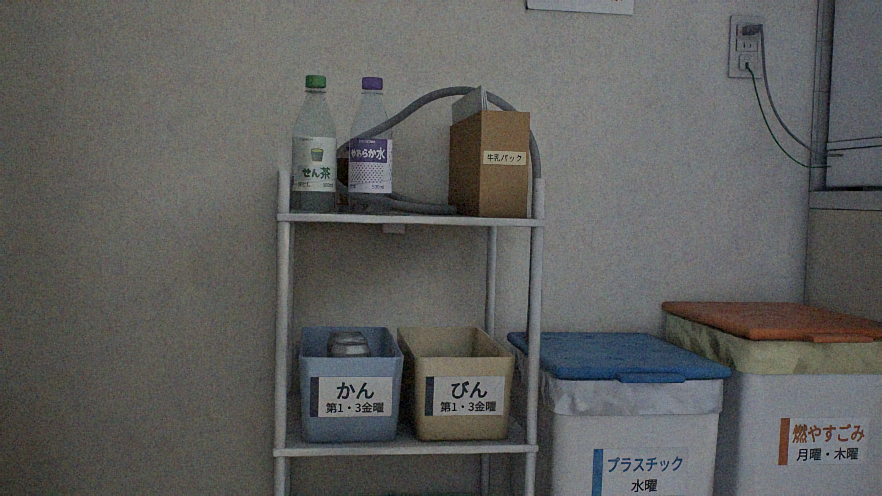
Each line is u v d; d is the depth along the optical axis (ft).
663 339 5.929
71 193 5.308
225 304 5.484
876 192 5.289
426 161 5.617
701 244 5.929
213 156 5.418
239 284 5.489
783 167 5.983
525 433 4.700
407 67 5.563
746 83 5.907
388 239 5.611
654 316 5.910
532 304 4.449
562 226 5.777
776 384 4.598
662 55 5.807
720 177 5.920
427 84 5.588
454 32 5.593
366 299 5.613
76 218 5.321
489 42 5.631
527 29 5.662
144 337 5.423
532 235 4.446
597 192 5.798
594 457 4.476
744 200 5.955
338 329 5.390
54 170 5.285
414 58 5.566
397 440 4.500
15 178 5.255
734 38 5.851
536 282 4.438
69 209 5.312
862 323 4.836
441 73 5.597
